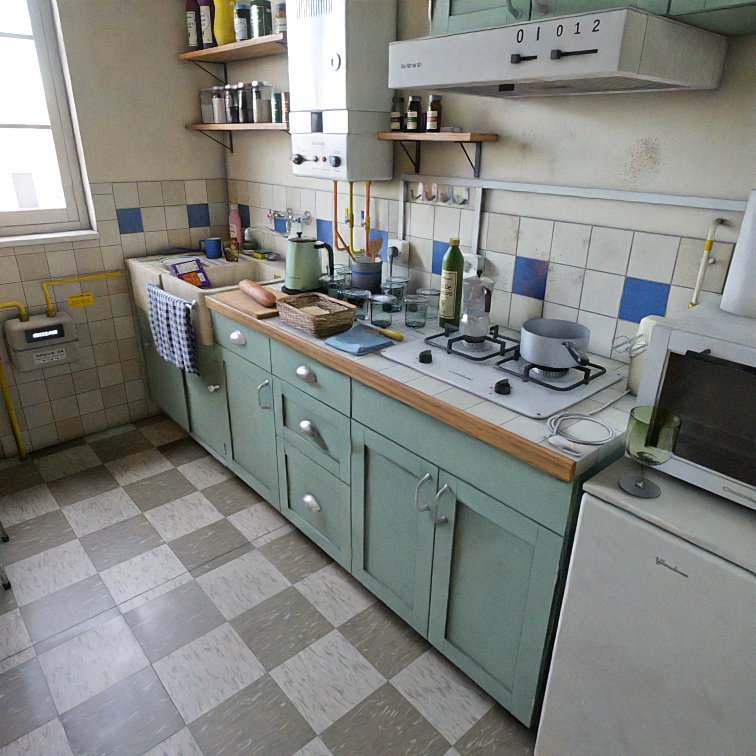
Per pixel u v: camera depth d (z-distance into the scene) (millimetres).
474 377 1448
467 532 1406
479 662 1499
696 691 1005
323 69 1897
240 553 2127
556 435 1161
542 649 1298
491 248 1824
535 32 1071
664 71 1079
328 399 1725
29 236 2537
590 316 1621
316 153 2037
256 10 2174
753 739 947
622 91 1367
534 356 1416
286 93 2217
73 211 2681
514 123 1659
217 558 2100
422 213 2013
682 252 1393
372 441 1605
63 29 2363
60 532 2224
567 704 1254
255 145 2736
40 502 2402
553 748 1324
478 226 1828
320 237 2509
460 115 1796
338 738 1478
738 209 1277
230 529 2256
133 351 2968
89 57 2452
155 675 1642
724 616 932
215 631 1791
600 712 1187
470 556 1420
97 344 2836
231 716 1530
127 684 1614
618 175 1471
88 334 2793
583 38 1007
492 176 1762
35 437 2776
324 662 1691
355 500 1753
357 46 1811
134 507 2380
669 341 1005
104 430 2993
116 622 1818
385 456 1575
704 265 1335
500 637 1410
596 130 1485
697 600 961
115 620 1826
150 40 2587
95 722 1509
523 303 1783
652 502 1023
